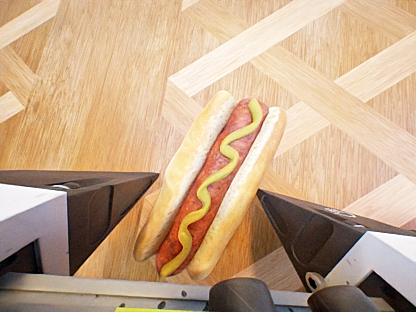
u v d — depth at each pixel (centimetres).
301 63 12.2
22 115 14.0
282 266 10.2
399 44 11.7
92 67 14.1
